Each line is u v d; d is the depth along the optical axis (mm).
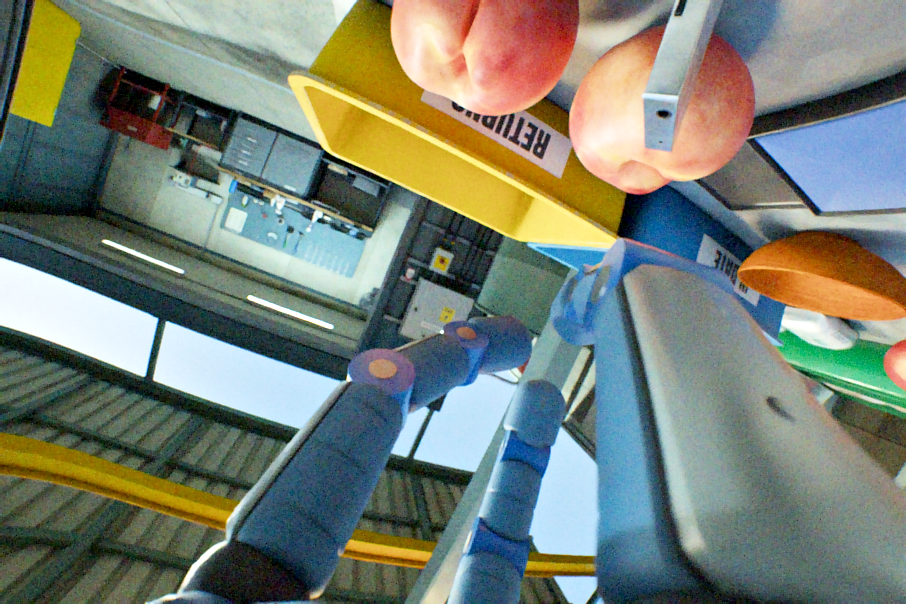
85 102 3450
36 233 2443
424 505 3076
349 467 54
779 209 219
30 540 1421
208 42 2016
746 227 288
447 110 223
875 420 1405
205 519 1416
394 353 85
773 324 341
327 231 5043
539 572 1951
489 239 3141
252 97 3116
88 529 1503
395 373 78
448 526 1061
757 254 251
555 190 253
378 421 65
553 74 138
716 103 111
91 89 3453
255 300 3927
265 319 3129
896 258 210
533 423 110
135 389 2756
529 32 116
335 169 4429
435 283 3049
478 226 3192
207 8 1535
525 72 129
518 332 109
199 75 2906
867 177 144
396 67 210
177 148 3997
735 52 115
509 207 469
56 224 3336
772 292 292
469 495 1023
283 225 4886
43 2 2194
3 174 2922
